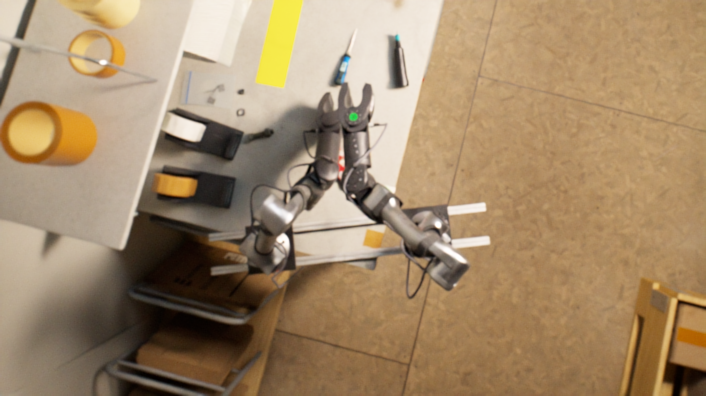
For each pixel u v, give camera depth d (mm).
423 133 2797
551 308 2697
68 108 1239
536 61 2835
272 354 2680
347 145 1548
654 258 2721
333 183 1695
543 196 2758
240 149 1897
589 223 2742
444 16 2865
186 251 2553
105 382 2227
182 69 1929
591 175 2768
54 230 1263
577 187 2762
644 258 2721
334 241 1860
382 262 2726
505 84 2823
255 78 1924
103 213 1266
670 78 2821
